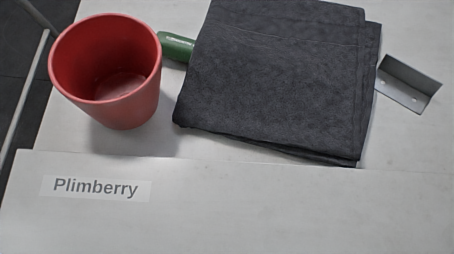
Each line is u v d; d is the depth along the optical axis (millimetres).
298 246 421
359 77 510
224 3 550
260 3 557
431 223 430
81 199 441
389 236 425
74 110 513
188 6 576
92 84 508
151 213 435
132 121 475
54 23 1010
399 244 422
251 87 498
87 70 492
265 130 479
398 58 541
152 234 427
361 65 516
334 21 545
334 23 544
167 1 580
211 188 446
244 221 432
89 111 433
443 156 487
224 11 545
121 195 443
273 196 442
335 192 444
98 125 504
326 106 494
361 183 447
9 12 1024
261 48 516
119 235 426
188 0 580
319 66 512
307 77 499
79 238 425
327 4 560
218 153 490
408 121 505
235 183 448
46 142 496
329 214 434
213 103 494
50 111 512
